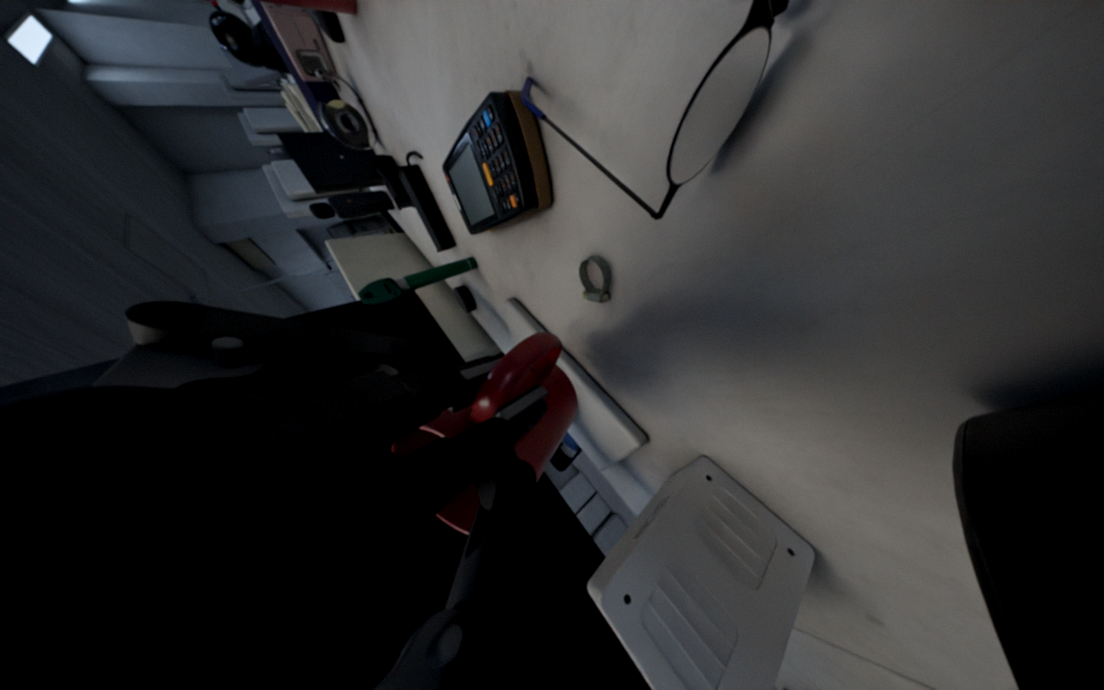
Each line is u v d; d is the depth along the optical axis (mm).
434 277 356
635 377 217
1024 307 66
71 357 1224
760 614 138
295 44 405
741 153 93
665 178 118
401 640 183
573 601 216
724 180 101
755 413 144
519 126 153
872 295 86
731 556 155
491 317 486
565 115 141
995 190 61
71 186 1771
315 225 3539
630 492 376
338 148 508
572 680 189
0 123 1582
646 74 103
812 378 112
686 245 126
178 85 2925
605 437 295
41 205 1514
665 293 150
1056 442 51
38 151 1702
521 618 203
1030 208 59
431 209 389
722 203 105
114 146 2447
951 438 88
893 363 90
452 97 217
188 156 3368
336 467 57
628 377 225
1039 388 70
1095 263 57
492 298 420
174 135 3207
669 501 173
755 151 90
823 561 160
